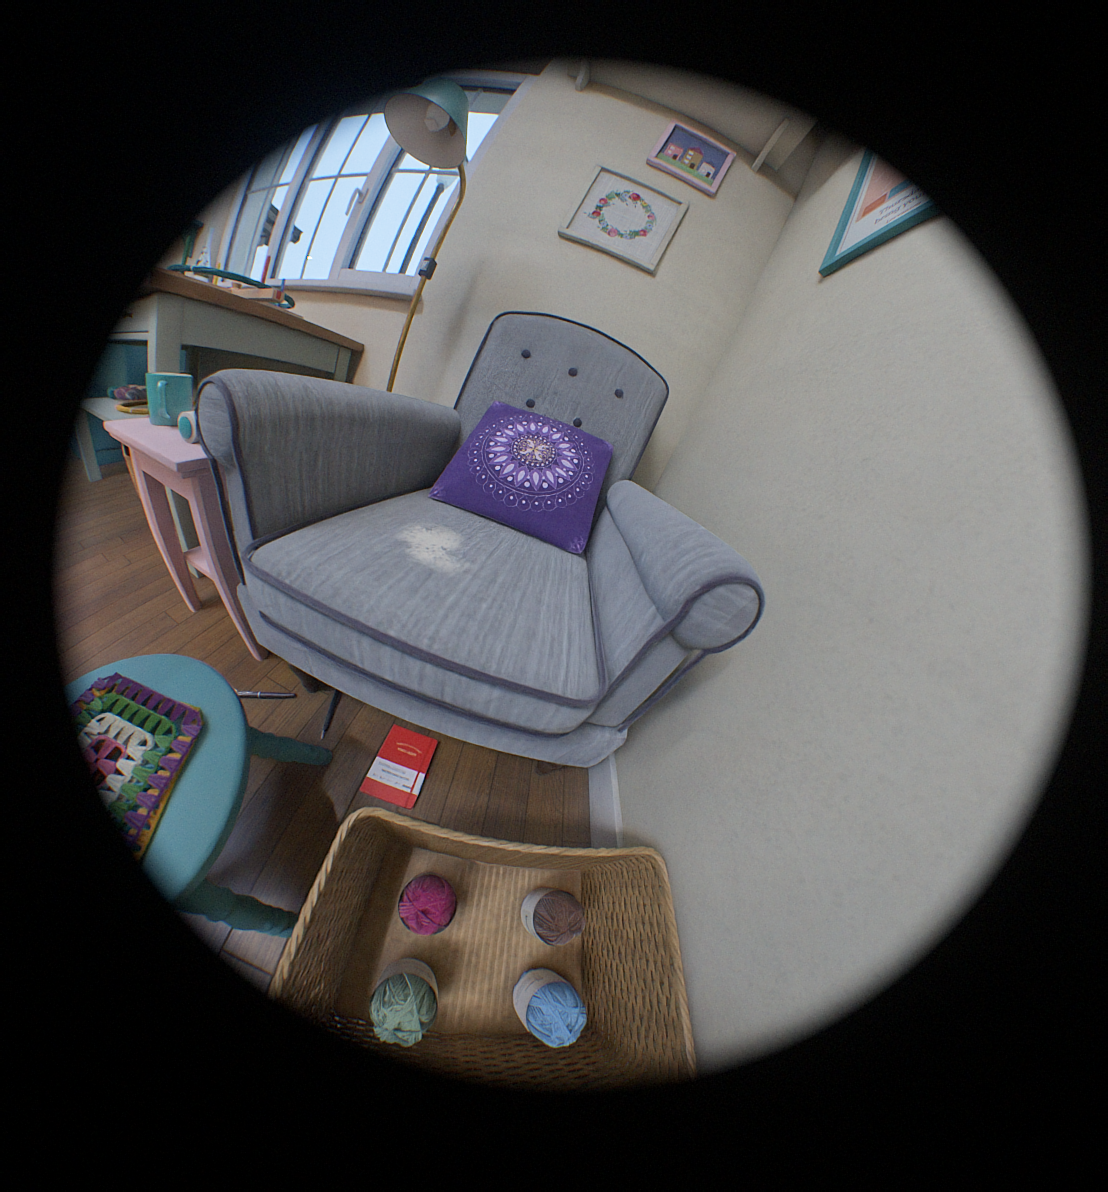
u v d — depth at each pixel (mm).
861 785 107
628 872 241
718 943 108
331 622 175
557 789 448
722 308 534
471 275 499
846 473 209
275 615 172
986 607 64
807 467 270
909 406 129
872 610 156
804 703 192
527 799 408
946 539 100
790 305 323
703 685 343
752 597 192
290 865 140
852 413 202
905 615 126
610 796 393
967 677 67
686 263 468
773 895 108
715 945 108
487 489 447
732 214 344
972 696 60
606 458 577
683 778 290
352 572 207
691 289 514
